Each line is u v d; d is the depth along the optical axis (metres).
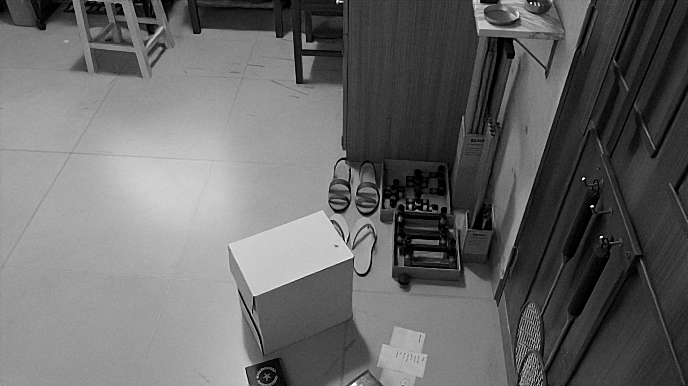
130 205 2.240
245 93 2.760
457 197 2.203
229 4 3.044
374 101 2.207
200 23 3.221
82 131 2.553
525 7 1.438
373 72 2.119
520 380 1.469
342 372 1.759
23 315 1.888
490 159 1.781
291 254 1.684
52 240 2.113
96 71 2.884
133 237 2.127
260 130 2.566
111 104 2.693
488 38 1.748
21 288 1.963
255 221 2.188
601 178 1.073
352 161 2.424
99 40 2.876
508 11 1.427
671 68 0.859
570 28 1.334
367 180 2.322
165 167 2.393
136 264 2.040
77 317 1.885
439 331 1.862
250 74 2.872
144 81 2.825
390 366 1.772
